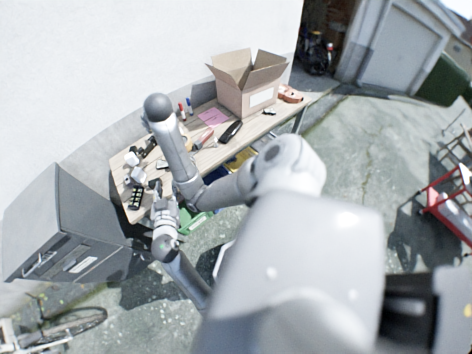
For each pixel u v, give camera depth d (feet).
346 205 0.477
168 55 2.074
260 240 0.432
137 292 3.179
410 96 9.401
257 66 2.870
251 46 2.933
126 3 1.156
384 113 7.270
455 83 6.658
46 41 0.813
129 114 2.308
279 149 0.799
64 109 1.473
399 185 4.528
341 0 6.432
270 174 0.740
